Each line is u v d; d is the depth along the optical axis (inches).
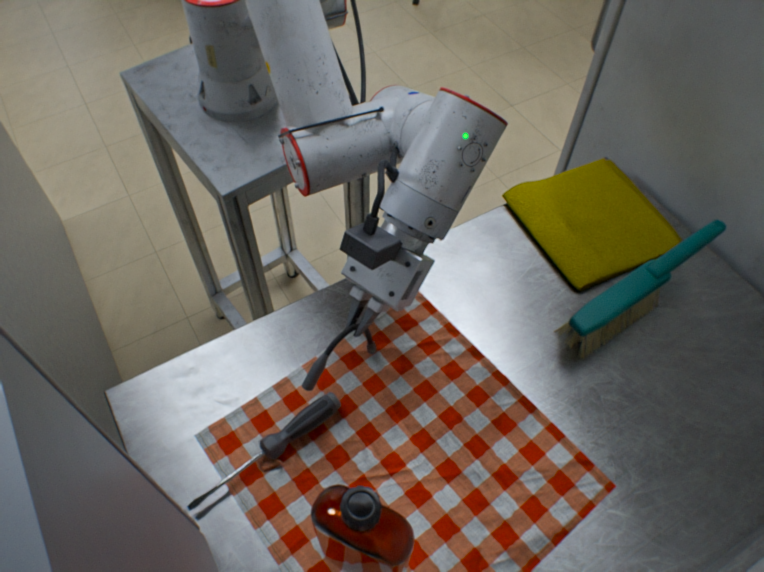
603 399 29.30
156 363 69.94
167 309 74.15
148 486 16.79
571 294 32.78
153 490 17.23
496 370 30.13
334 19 40.09
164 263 78.13
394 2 113.11
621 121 38.62
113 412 28.78
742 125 31.30
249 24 37.65
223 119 42.16
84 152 89.82
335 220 82.38
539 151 90.30
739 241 34.55
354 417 28.69
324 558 25.13
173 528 17.41
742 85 30.34
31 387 10.56
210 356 30.53
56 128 92.88
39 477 8.85
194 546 19.47
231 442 27.96
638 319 31.78
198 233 60.49
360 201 48.27
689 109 33.75
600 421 28.66
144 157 89.21
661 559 25.15
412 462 27.46
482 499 26.54
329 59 25.02
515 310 32.18
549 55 103.99
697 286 33.13
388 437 28.14
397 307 25.13
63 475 9.99
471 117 22.90
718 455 27.71
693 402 29.22
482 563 25.04
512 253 34.35
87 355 54.12
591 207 35.85
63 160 88.86
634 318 31.58
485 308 32.25
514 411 28.90
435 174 23.48
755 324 31.75
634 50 35.32
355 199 47.61
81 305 64.02
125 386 29.56
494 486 26.87
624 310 29.63
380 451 27.76
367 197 48.45
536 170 88.03
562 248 33.66
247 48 38.92
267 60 25.15
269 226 81.72
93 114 94.73
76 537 9.16
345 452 27.73
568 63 102.75
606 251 33.90
